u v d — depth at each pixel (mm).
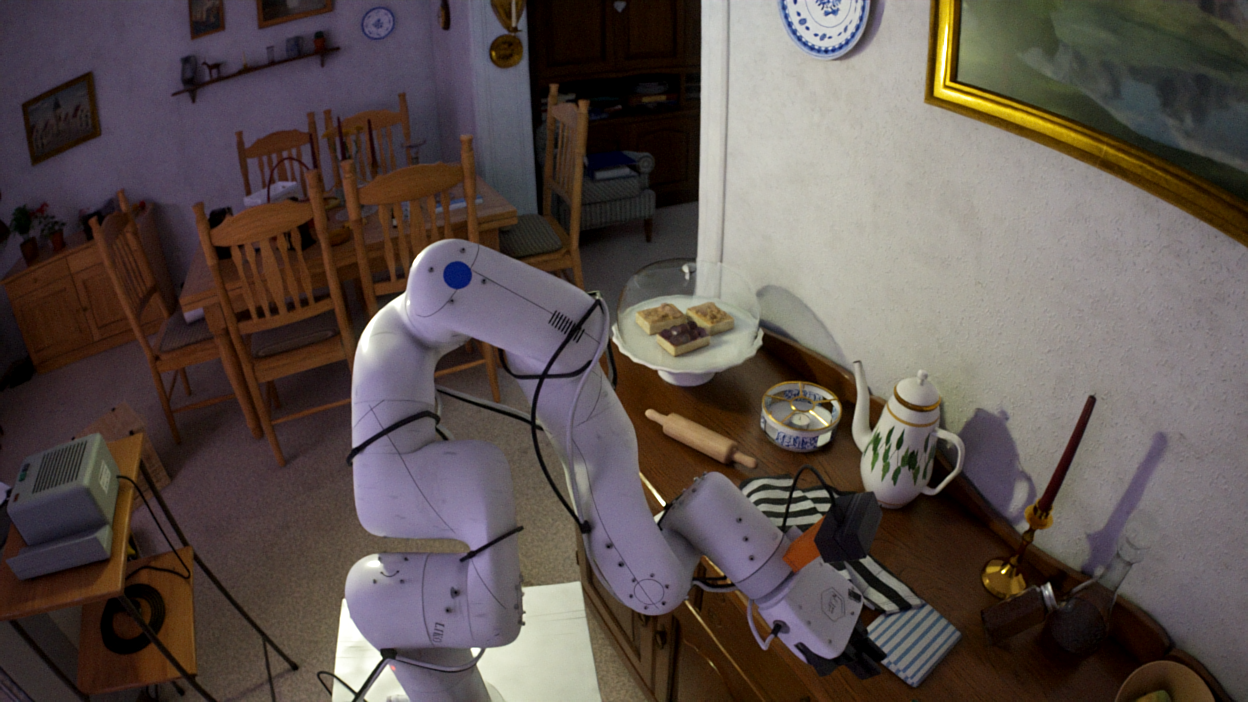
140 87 2929
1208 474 563
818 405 1232
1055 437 821
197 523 2046
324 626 1732
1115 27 523
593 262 3885
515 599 566
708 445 1118
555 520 2160
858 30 933
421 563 564
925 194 953
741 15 1212
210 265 1855
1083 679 661
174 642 978
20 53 2239
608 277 3709
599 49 3997
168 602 1062
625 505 613
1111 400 713
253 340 2267
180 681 1450
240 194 3656
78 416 2574
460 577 553
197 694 1427
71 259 2786
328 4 3321
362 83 3735
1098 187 658
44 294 2747
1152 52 488
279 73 3416
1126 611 682
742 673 989
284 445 2468
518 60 3064
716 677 1091
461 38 3135
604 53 4036
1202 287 541
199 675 1488
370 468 566
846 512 585
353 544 2035
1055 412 814
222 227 1808
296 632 1698
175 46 2939
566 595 903
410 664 555
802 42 1062
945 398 1027
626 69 4161
